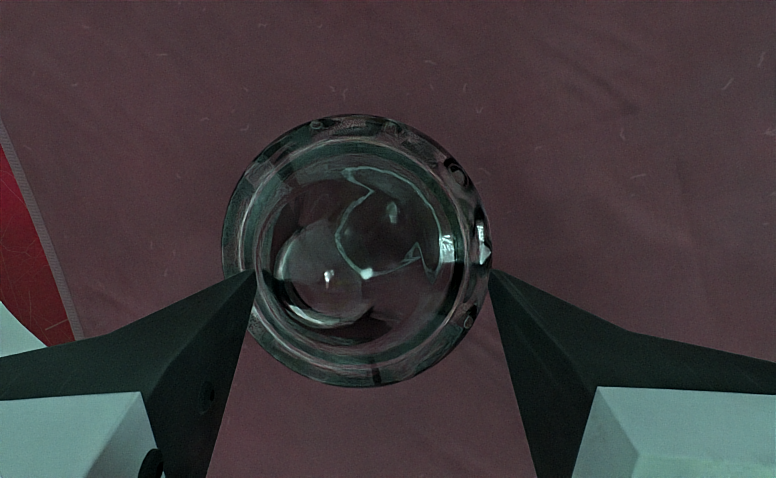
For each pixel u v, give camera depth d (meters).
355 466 0.229
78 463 0.060
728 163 0.193
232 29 0.210
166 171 0.222
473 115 0.202
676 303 0.201
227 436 0.236
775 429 0.067
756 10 0.186
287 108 0.211
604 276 0.203
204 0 0.210
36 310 0.317
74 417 0.066
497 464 0.220
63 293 0.236
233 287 0.115
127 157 0.224
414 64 0.202
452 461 0.223
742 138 0.191
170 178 0.223
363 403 0.225
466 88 0.201
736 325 0.200
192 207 0.223
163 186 0.223
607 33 0.192
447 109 0.203
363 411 0.225
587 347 0.084
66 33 0.220
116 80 0.220
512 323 0.111
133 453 0.068
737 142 0.191
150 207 0.226
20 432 0.064
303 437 0.231
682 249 0.198
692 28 0.189
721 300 0.199
